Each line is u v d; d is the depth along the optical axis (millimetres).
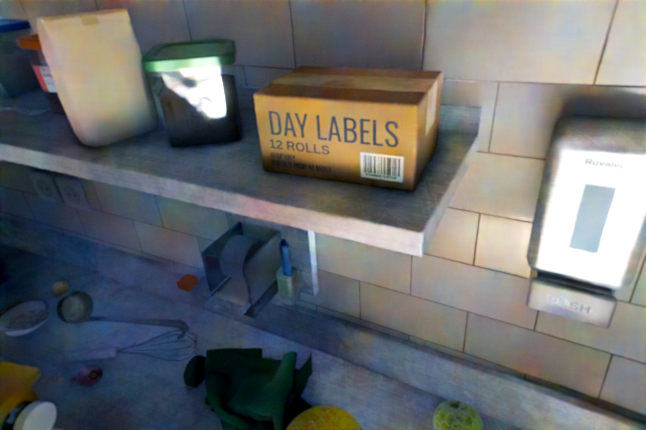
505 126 620
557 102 579
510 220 680
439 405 804
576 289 579
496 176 658
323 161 528
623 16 515
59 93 656
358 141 497
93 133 662
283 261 845
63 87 637
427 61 626
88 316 1130
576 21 534
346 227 475
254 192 526
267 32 718
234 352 916
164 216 1072
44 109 828
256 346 1018
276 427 777
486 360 829
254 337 1041
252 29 728
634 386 721
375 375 933
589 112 569
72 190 1172
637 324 671
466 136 627
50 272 1308
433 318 840
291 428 719
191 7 761
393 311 878
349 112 485
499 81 597
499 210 681
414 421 846
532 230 581
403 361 886
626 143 488
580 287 582
